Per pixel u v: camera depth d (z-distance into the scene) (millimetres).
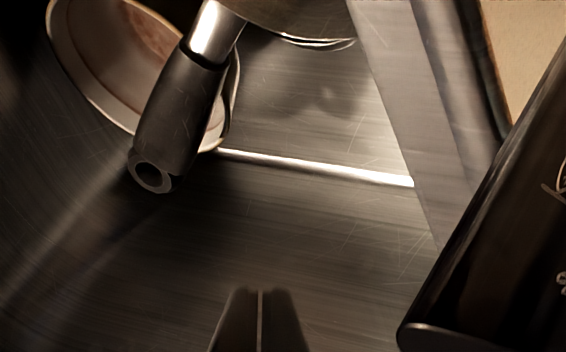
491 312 190
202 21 477
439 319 192
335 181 649
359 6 281
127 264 657
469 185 315
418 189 328
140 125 527
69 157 659
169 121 510
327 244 619
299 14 461
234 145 680
